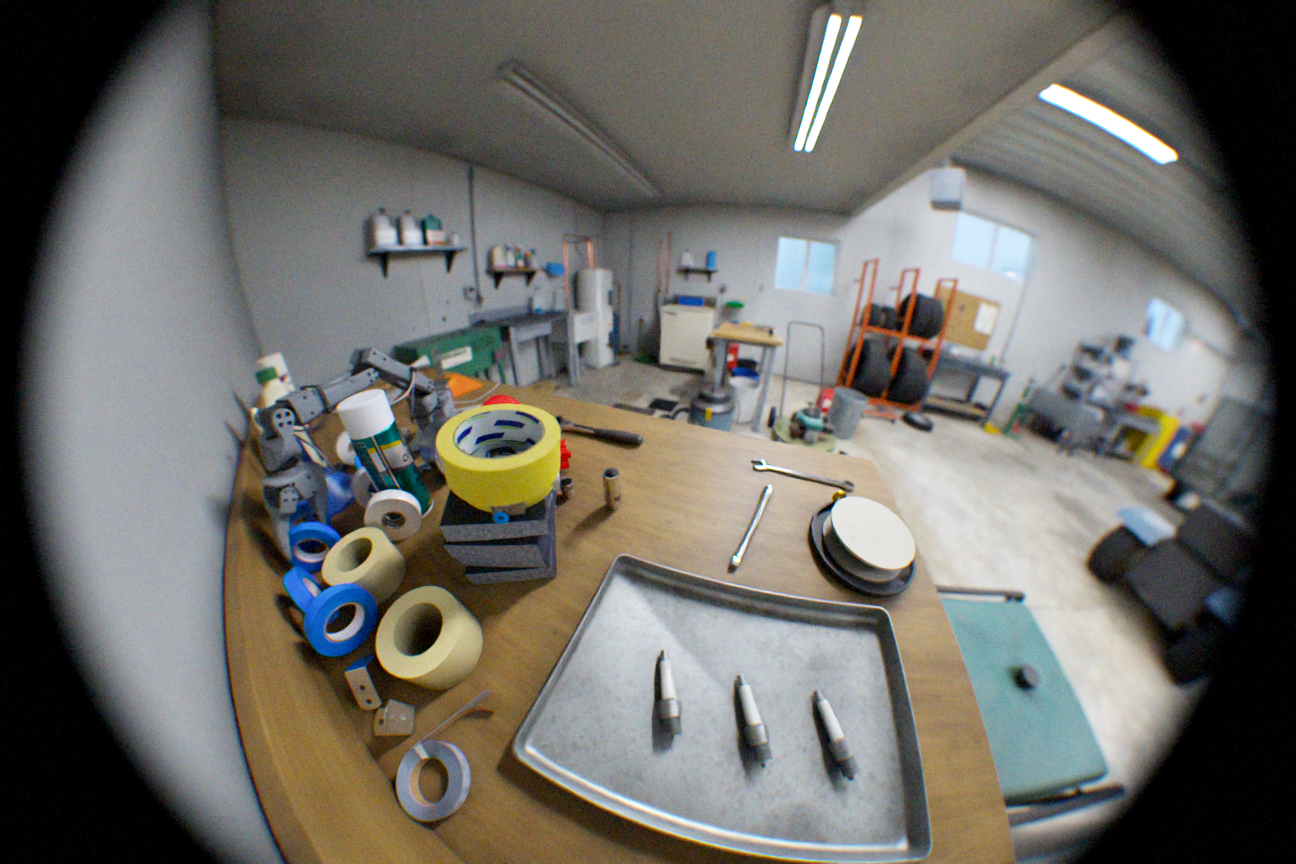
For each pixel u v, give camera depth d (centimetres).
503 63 67.4
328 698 7.0
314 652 9.6
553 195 263.8
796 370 361.7
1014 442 181.1
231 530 9.3
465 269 194.9
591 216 344.3
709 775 8.7
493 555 20.5
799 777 7.5
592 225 353.0
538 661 16.1
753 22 47.7
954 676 9.7
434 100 78.1
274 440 14.0
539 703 12.0
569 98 103.5
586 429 50.2
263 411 13.2
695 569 25.7
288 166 52.1
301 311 87.2
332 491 25.2
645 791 7.9
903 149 97.1
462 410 51.6
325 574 14.0
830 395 250.2
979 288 197.9
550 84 89.1
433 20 33.7
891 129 84.8
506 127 122.9
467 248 174.3
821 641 16.6
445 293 183.6
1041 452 153.4
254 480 17.6
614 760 9.7
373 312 131.9
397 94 63.2
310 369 98.8
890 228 229.2
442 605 15.6
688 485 38.5
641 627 19.6
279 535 12.8
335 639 10.6
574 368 334.3
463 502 20.1
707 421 183.5
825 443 176.6
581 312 339.3
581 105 111.5
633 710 13.1
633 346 452.8
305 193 67.0
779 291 327.3
